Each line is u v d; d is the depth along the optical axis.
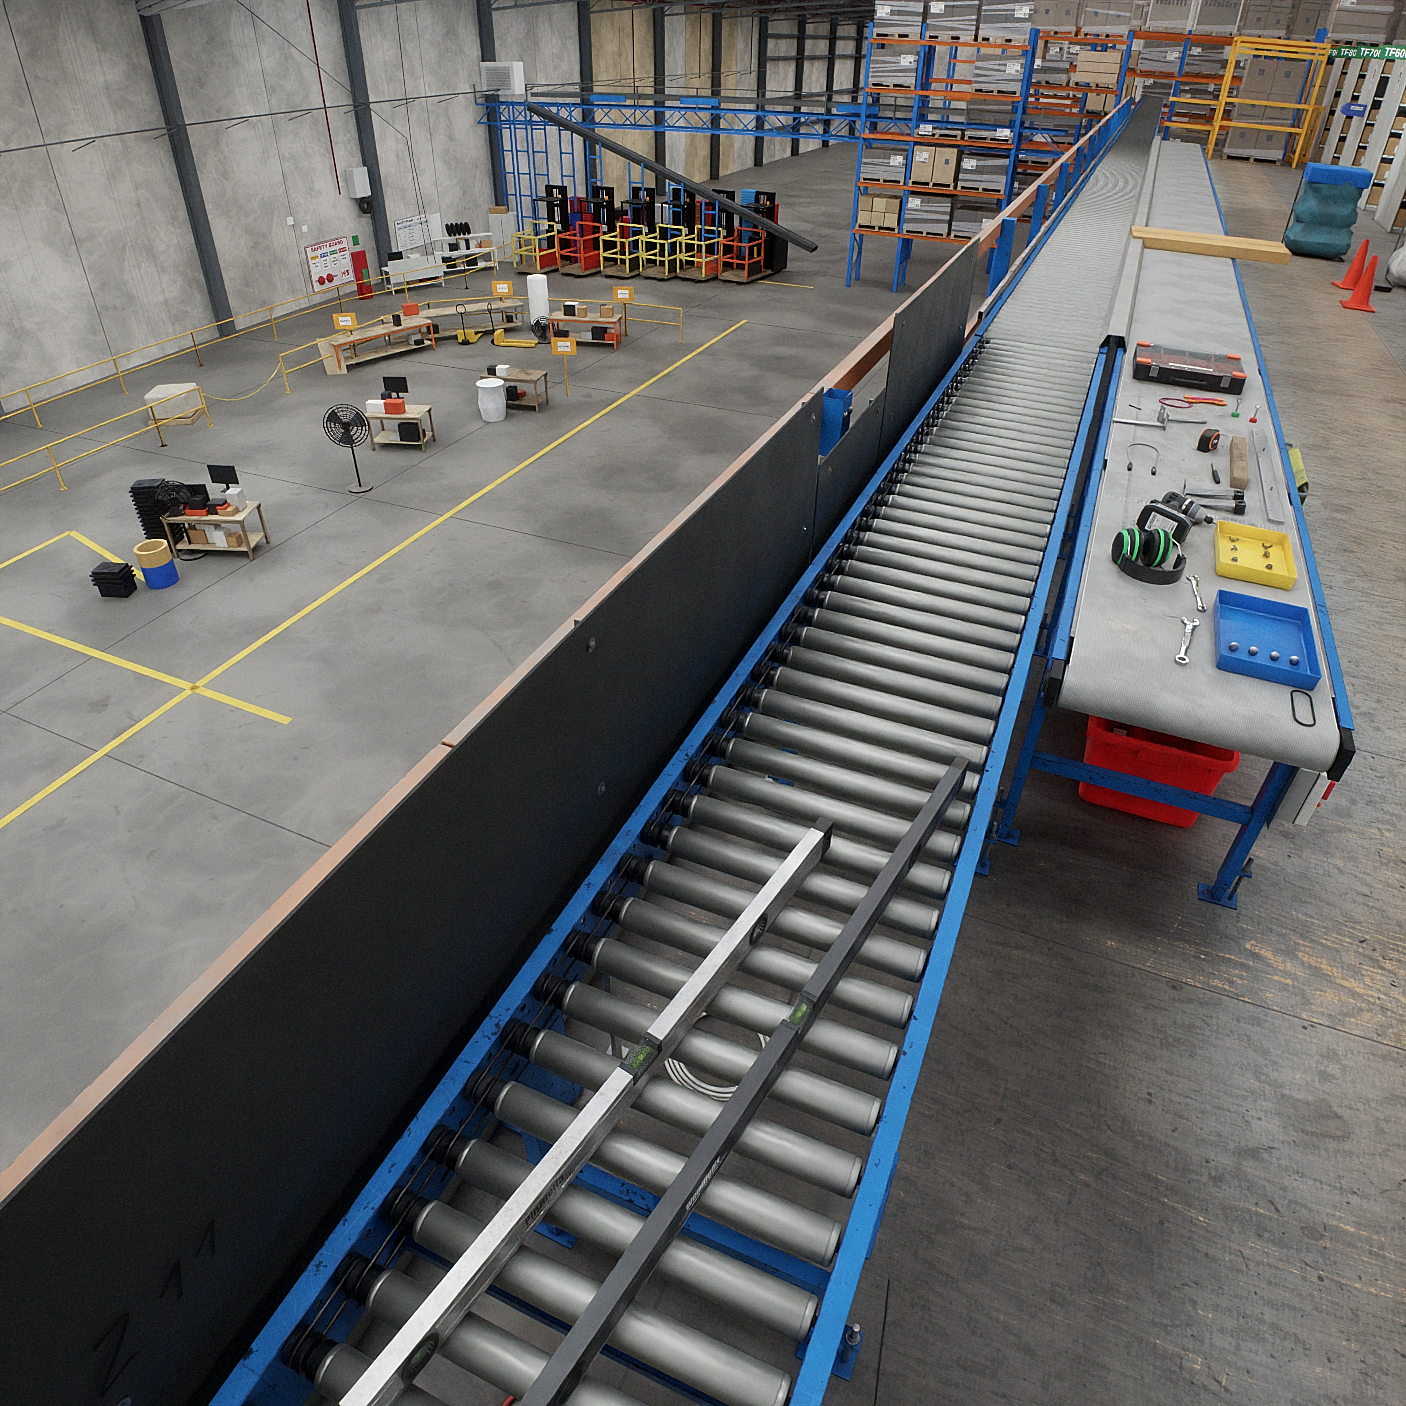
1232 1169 1.796
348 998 0.979
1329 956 2.222
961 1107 1.914
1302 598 2.143
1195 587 2.163
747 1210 1.031
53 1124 0.860
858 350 2.934
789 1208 1.032
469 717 1.387
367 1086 1.057
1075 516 3.944
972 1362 1.528
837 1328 0.936
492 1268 0.950
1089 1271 1.646
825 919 1.371
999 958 2.225
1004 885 2.414
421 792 1.014
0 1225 0.634
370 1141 1.093
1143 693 1.837
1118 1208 1.739
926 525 2.467
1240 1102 1.914
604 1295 0.902
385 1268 0.983
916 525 2.478
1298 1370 1.498
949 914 1.388
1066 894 2.390
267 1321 0.979
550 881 1.398
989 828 2.564
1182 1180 1.780
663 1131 1.870
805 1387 0.891
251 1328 0.954
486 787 1.146
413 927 1.067
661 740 1.690
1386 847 2.524
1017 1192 1.768
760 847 2.520
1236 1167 1.799
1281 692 1.834
